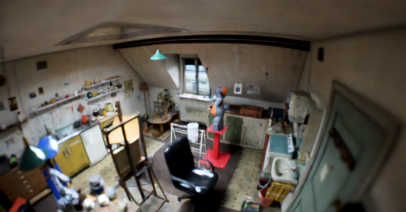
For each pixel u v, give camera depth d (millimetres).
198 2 657
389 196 278
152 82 4886
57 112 2420
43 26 523
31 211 1158
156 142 4009
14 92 1539
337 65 1053
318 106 1337
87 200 1261
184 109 4924
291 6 565
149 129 4636
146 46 3402
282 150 2223
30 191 1438
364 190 433
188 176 2279
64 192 1322
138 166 2031
